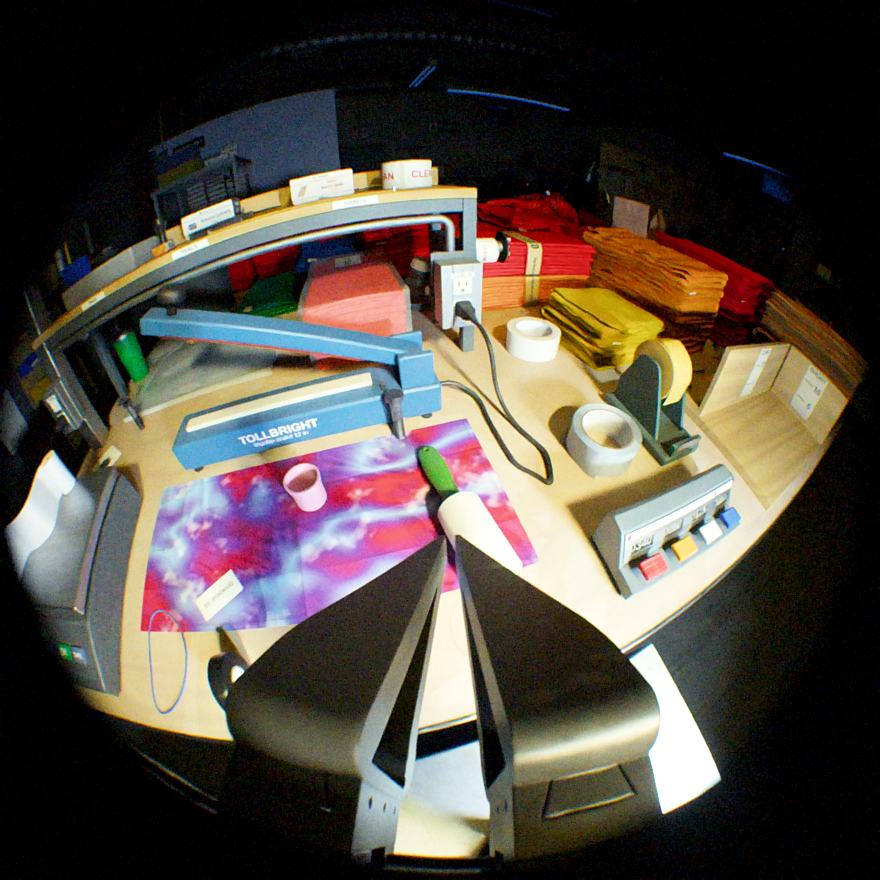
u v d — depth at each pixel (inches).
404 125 174.06
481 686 2.38
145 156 52.40
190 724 7.56
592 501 16.07
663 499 12.81
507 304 32.74
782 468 15.31
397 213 17.56
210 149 71.92
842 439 62.80
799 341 19.76
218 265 16.08
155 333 12.30
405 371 18.27
